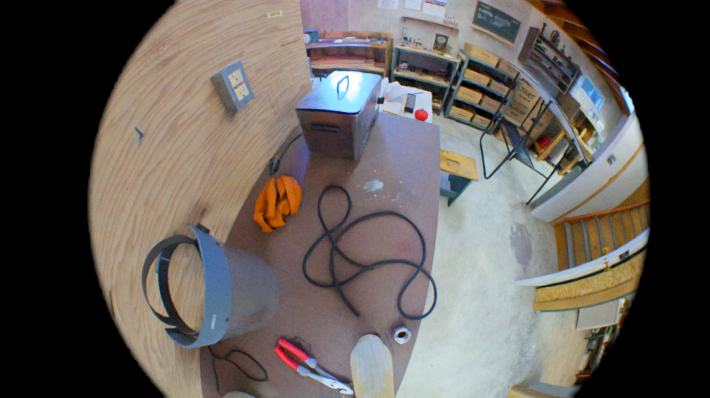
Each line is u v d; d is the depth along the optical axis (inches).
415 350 33.60
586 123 33.67
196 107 7.06
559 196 37.59
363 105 14.10
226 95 8.71
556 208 42.78
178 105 5.27
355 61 66.43
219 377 6.12
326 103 13.82
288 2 8.03
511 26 28.18
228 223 14.45
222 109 9.82
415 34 56.34
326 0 42.13
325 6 45.94
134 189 3.21
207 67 6.00
